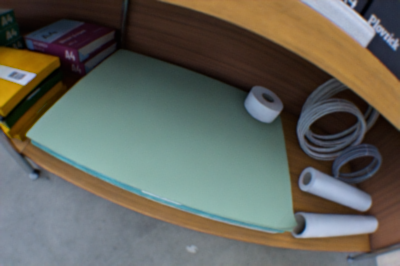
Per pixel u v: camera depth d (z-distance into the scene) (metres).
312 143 0.626
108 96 0.399
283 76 0.606
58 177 0.398
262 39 0.529
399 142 0.399
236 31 0.533
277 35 0.066
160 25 0.571
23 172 0.366
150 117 0.392
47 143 0.281
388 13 0.118
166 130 0.381
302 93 0.631
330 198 0.429
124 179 0.289
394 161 0.405
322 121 0.695
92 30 0.528
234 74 0.655
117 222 0.381
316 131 0.694
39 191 0.357
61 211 0.350
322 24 0.056
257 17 0.063
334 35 0.057
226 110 0.480
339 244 0.368
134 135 0.351
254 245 0.425
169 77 0.509
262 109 0.466
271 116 0.477
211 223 0.347
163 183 0.305
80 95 0.378
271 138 0.460
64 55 0.453
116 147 0.323
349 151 0.442
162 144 0.356
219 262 0.379
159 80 0.487
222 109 0.478
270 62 0.581
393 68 0.159
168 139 0.368
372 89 0.066
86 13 0.564
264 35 0.068
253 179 0.360
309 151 0.565
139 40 0.629
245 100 0.525
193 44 0.603
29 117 0.337
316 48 0.064
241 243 0.422
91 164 0.287
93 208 0.383
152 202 0.344
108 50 0.586
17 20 0.596
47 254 0.277
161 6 0.518
